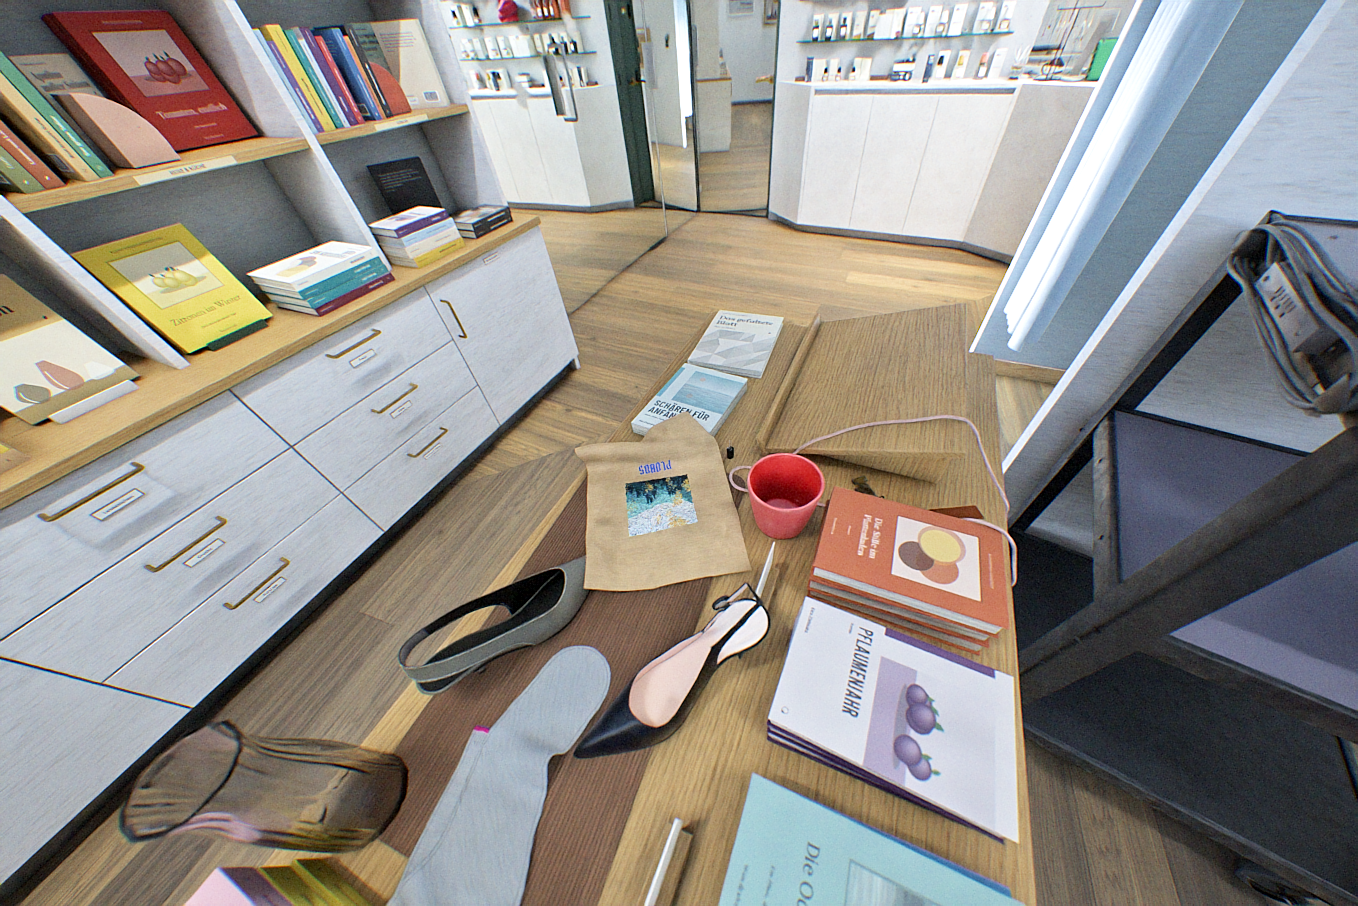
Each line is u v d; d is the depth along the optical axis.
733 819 0.415
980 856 0.389
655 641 0.535
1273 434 0.928
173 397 0.964
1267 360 0.512
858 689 0.414
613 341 2.500
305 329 1.162
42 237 0.836
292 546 1.250
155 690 1.054
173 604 1.044
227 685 1.239
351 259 1.246
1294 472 0.425
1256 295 0.591
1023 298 1.677
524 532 1.582
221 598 1.128
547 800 0.430
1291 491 0.420
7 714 0.858
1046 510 1.297
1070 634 0.691
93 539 0.903
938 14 2.547
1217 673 0.574
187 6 1.015
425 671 0.428
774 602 0.566
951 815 0.366
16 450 0.822
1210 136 1.332
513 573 0.617
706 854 0.399
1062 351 1.912
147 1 1.036
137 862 0.989
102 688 0.970
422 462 1.571
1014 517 1.203
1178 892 0.871
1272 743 0.879
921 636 0.526
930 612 0.487
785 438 0.731
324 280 1.198
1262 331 0.524
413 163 1.537
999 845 0.393
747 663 0.514
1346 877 0.744
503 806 0.425
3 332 0.869
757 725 0.469
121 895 0.951
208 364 1.058
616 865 0.397
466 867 0.395
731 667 0.512
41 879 0.977
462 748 0.465
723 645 0.443
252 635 1.214
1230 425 0.949
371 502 1.433
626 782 0.437
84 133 0.950
